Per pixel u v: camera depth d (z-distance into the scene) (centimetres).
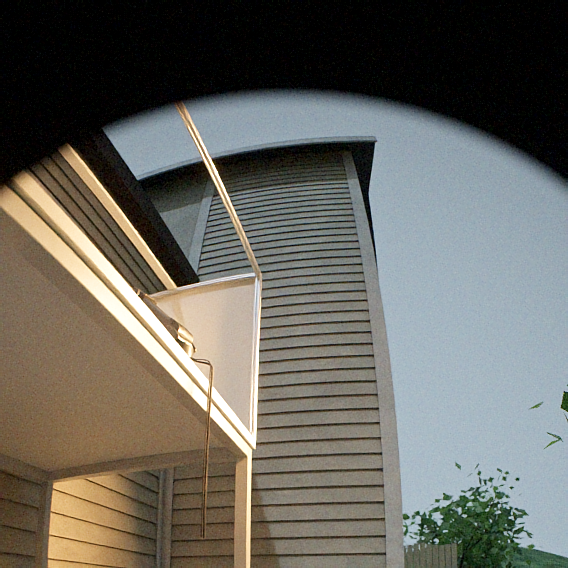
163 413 110.2
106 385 90.1
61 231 38.3
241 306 150.2
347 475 277.3
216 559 288.7
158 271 141.7
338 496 277.0
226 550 287.3
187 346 92.1
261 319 298.2
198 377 92.8
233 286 152.0
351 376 281.5
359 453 277.4
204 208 322.1
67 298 54.8
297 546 279.3
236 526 137.7
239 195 318.5
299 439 284.0
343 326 285.7
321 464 280.5
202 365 150.7
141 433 124.0
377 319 280.4
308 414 285.2
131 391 95.0
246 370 147.1
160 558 293.3
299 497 281.4
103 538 224.8
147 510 277.0
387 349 277.4
